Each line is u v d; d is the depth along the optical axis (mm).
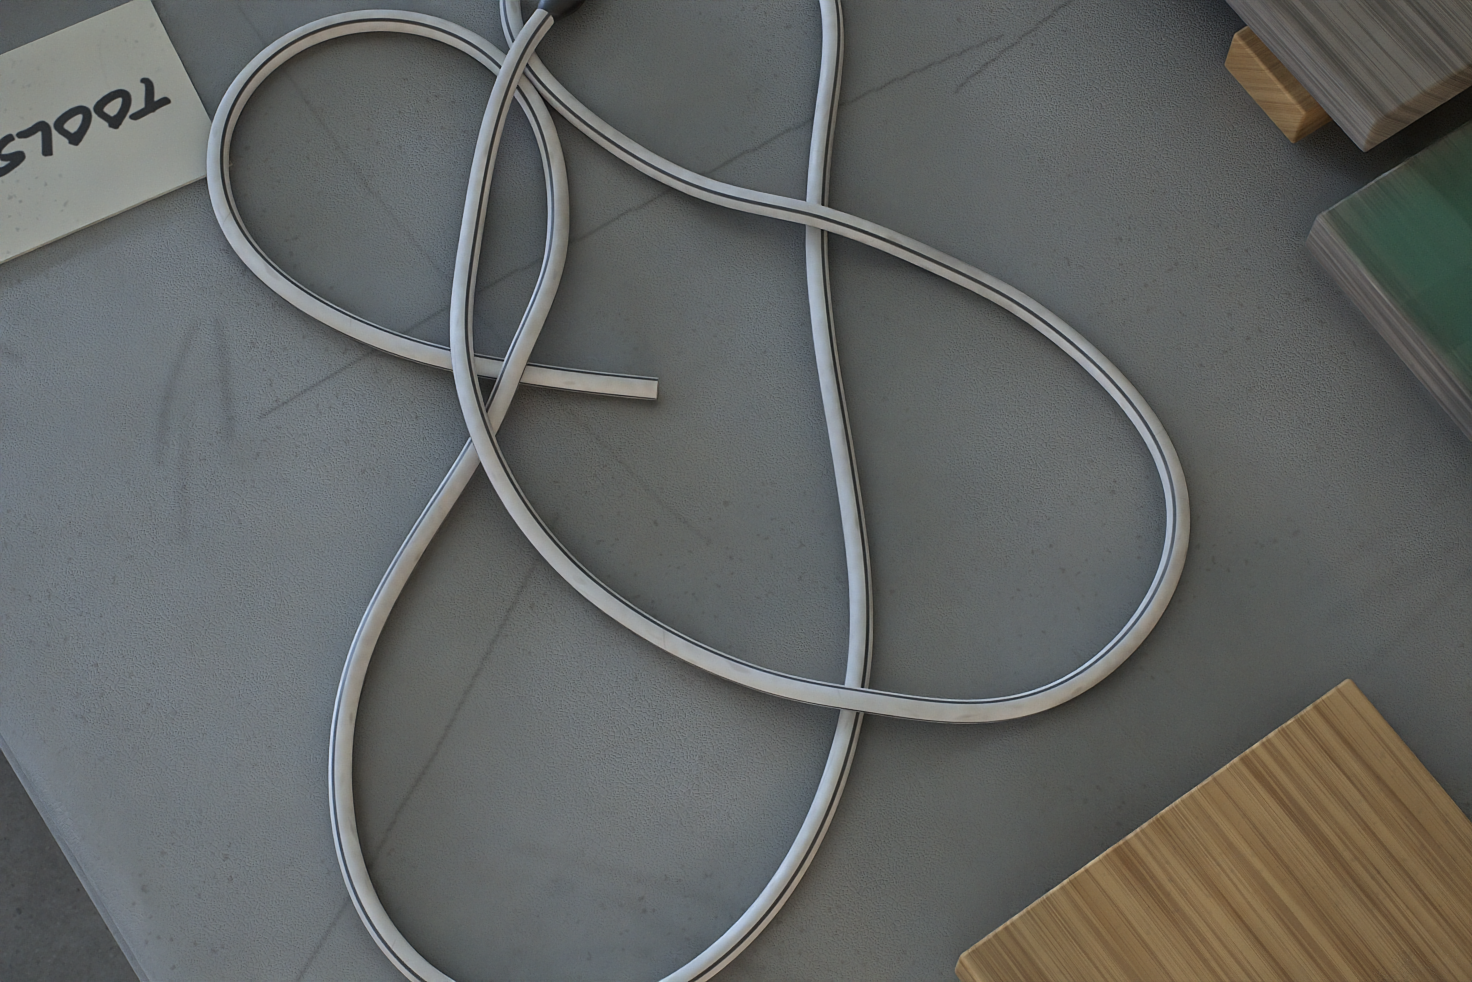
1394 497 784
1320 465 788
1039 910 716
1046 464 787
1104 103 835
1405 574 775
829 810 739
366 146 826
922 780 749
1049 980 708
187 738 751
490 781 747
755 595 770
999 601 770
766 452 788
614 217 818
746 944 725
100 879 737
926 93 836
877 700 744
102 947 1475
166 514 778
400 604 768
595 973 727
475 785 747
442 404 792
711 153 827
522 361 784
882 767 750
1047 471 786
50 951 1473
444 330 802
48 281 807
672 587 771
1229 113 834
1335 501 784
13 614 765
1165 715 757
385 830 742
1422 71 796
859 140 829
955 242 816
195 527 776
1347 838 724
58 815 745
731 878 737
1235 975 709
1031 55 842
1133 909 716
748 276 810
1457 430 793
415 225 816
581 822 743
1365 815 727
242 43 840
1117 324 805
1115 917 715
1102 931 713
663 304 806
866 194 822
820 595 770
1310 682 762
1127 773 750
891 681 760
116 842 739
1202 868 721
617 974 727
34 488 780
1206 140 831
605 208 819
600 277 810
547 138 820
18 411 790
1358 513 782
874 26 845
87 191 817
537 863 738
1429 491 785
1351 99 794
